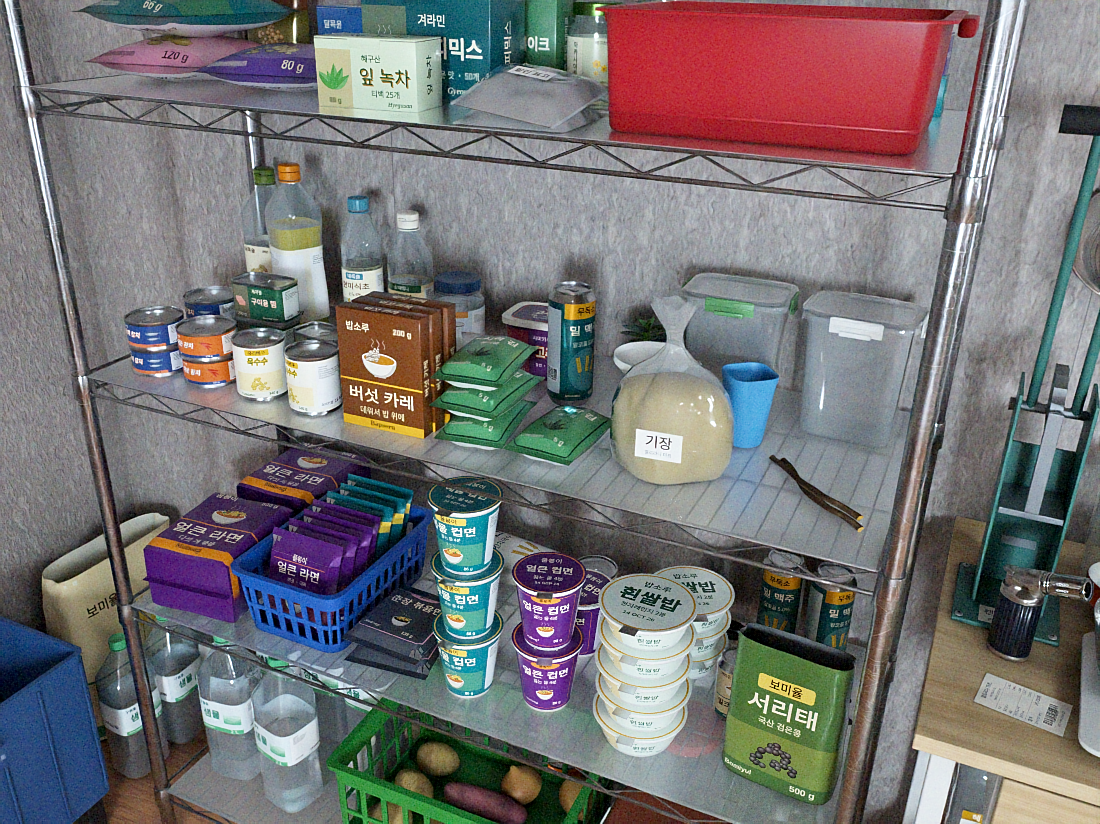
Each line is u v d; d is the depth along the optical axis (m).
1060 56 1.186
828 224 1.377
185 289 1.963
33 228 1.916
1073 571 1.302
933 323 0.911
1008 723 1.038
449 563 1.356
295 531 1.594
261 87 1.247
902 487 0.982
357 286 1.595
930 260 1.337
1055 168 1.232
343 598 1.478
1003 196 1.269
